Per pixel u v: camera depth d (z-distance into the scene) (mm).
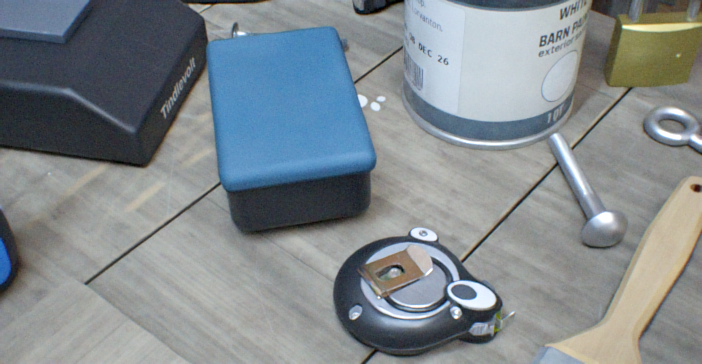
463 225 453
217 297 423
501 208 461
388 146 500
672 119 507
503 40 441
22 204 474
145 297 424
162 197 475
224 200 472
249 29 591
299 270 434
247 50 479
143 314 417
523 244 442
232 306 419
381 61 563
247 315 415
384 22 593
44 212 469
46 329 388
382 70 554
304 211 434
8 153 505
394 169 486
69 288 405
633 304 395
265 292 424
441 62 466
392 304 385
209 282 430
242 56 475
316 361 394
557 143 483
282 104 444
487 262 434
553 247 440
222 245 448
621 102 522
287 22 596
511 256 436
